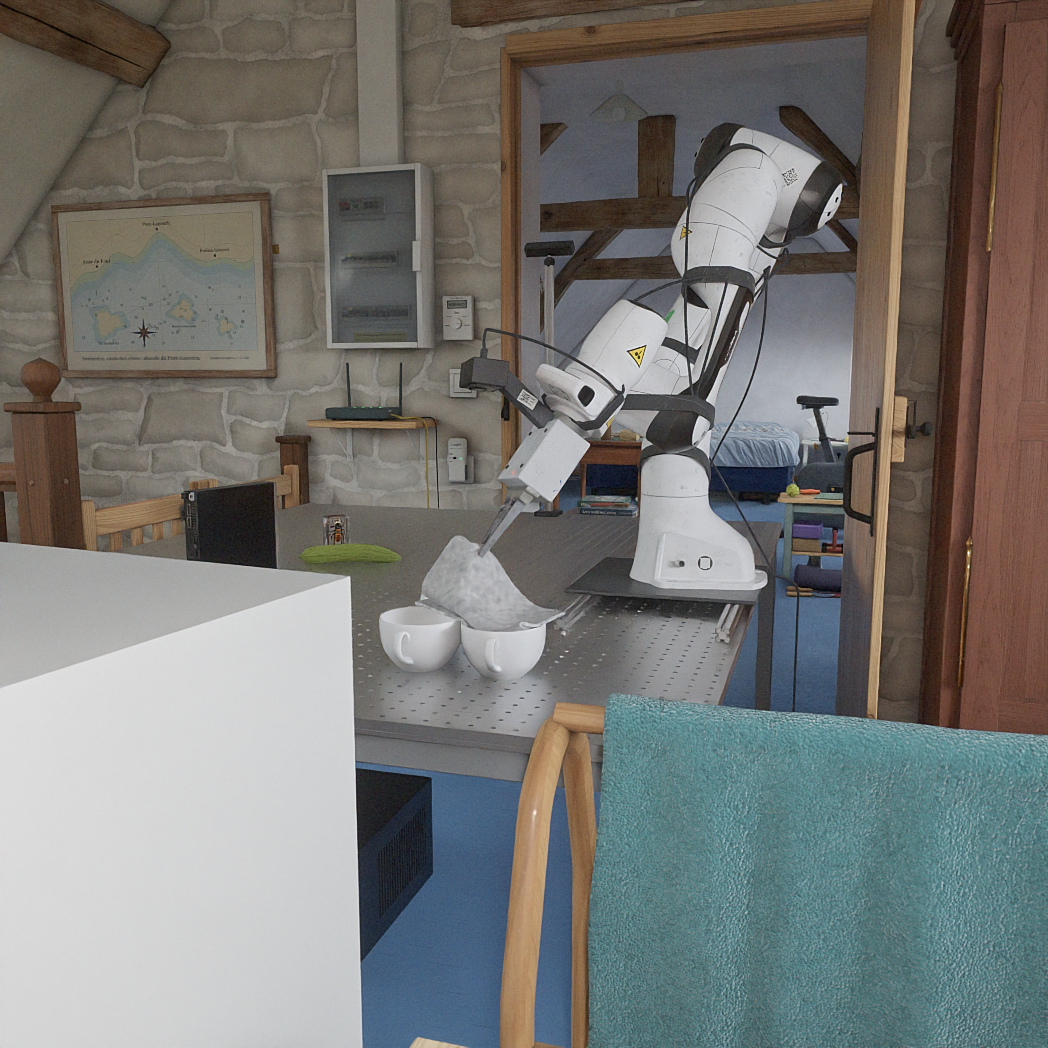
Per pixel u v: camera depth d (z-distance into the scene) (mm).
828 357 10341
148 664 468
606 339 1265
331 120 2920
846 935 719
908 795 691
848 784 702
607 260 8161
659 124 5381
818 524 5612
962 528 2136
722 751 725
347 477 3067
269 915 563
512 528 2372
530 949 700
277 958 572
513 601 1257
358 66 2826
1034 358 2038
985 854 683
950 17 2312
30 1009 419
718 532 1600
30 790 412
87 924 444
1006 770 669
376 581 1769
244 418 3144
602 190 7517
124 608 532
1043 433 2046
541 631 1192
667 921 756
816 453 10509
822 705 3471
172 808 488
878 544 1707
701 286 1346
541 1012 1440
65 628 490
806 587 5284
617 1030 782
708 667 1249
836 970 724
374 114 2832
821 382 10395
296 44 2919
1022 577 2101
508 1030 696
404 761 1071
